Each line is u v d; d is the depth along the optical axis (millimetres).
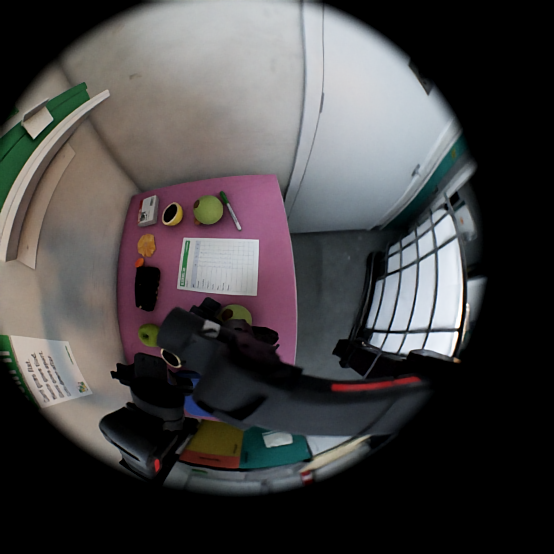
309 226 1084
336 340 855
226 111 323
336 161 471
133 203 544
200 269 428
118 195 472
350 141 343
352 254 1081
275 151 478
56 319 104
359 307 903
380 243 1056
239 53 103
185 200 511
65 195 196
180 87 214
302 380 65
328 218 958
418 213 580
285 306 373
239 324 212
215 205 403
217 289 405
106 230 413
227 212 478
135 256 464
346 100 170
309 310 995
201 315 248
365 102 120
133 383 74
